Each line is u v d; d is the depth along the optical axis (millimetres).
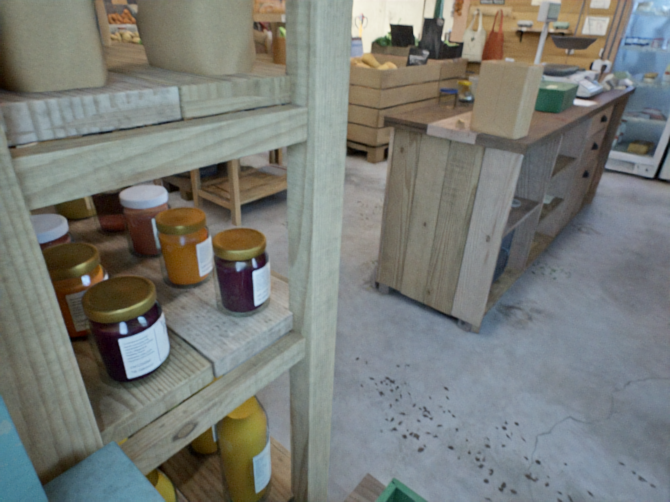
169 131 332
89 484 316
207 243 608
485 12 5129
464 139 1693
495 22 5035
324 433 700
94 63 323
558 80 2536
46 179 277
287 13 414
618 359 1903
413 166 1909
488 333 2027
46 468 336
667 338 2045
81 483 316
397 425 1552
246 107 408
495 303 2095
